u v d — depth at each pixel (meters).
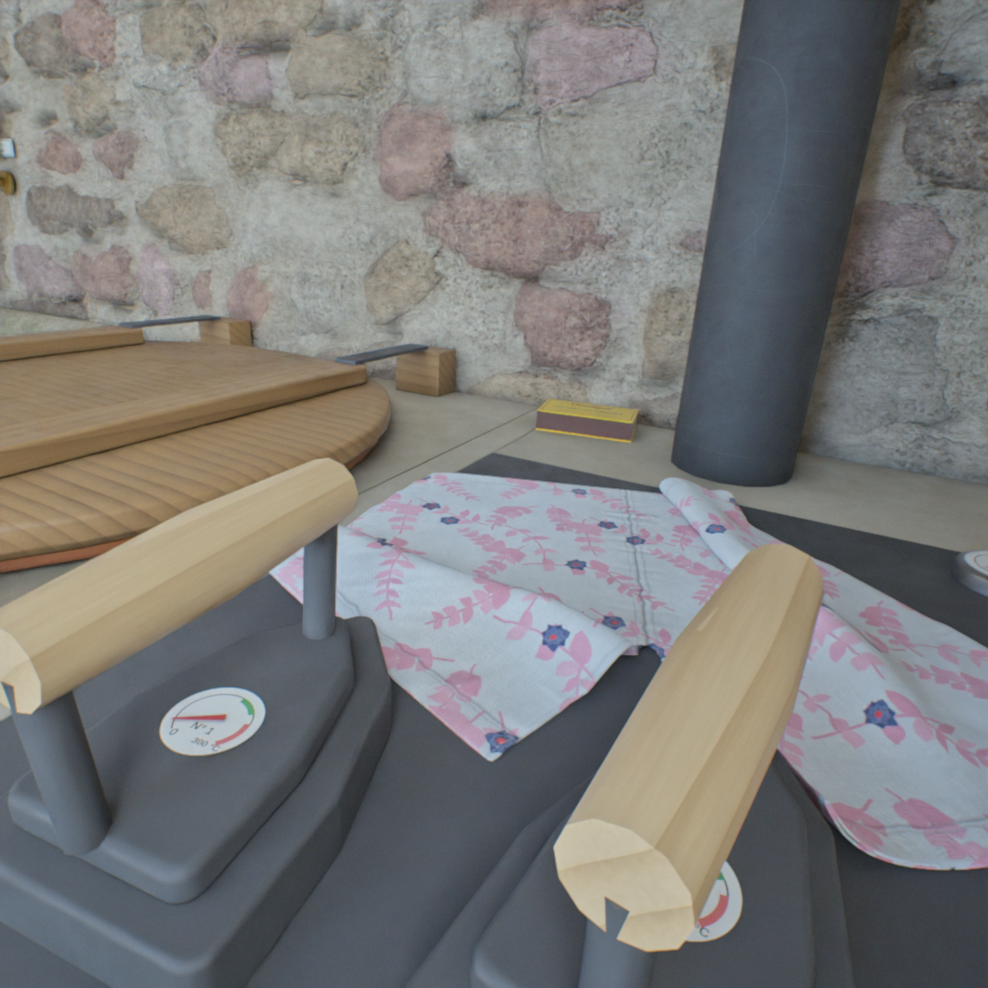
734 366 0.587
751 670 0.146
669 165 0.742
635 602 0.397
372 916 0.208
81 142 1.181
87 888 0.182
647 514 0.529
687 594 0.410
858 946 0.207
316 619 0.274
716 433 0.613
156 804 0.194
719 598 0.180
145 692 0.239
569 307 0.829
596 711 0.306
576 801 0.221
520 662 0.329
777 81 0.511
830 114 0.506
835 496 0.606
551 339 0.851
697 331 0.616
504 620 0.350
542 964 0.157
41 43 1.127
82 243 1.272
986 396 0.667
